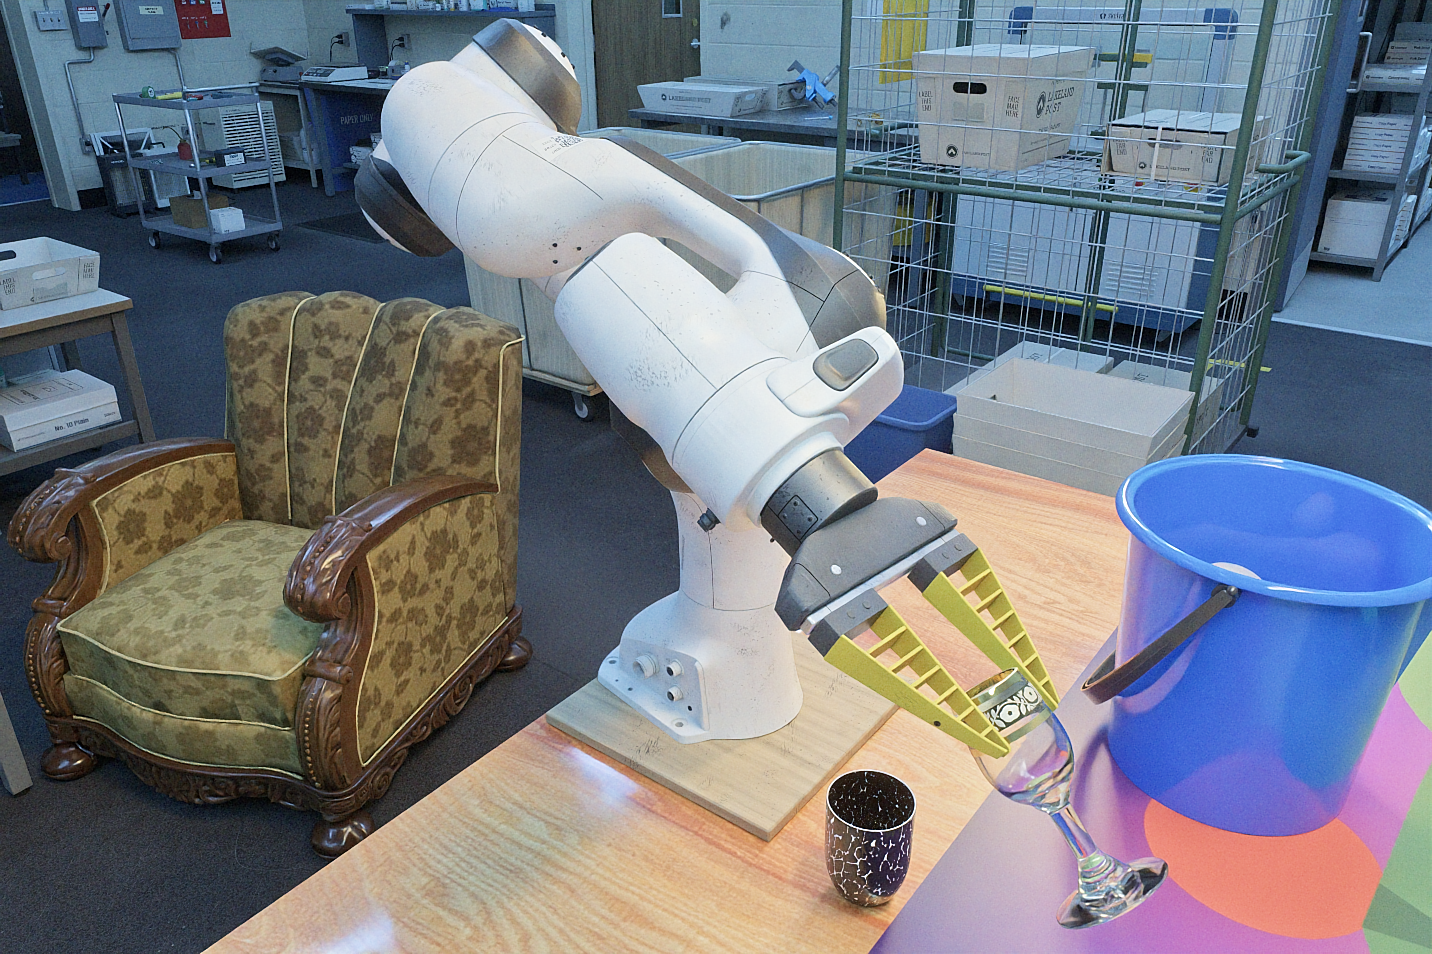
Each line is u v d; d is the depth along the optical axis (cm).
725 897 90.2
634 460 353.2
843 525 54.4
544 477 342.0
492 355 220.8
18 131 880.4
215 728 191.5
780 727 107.9
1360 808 98.6
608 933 86.9
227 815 205.3
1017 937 85.8
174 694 190.9
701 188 70.7
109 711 200.9
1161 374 326.1
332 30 823.1
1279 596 83.0
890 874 85.5
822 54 571.9
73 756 213.1
